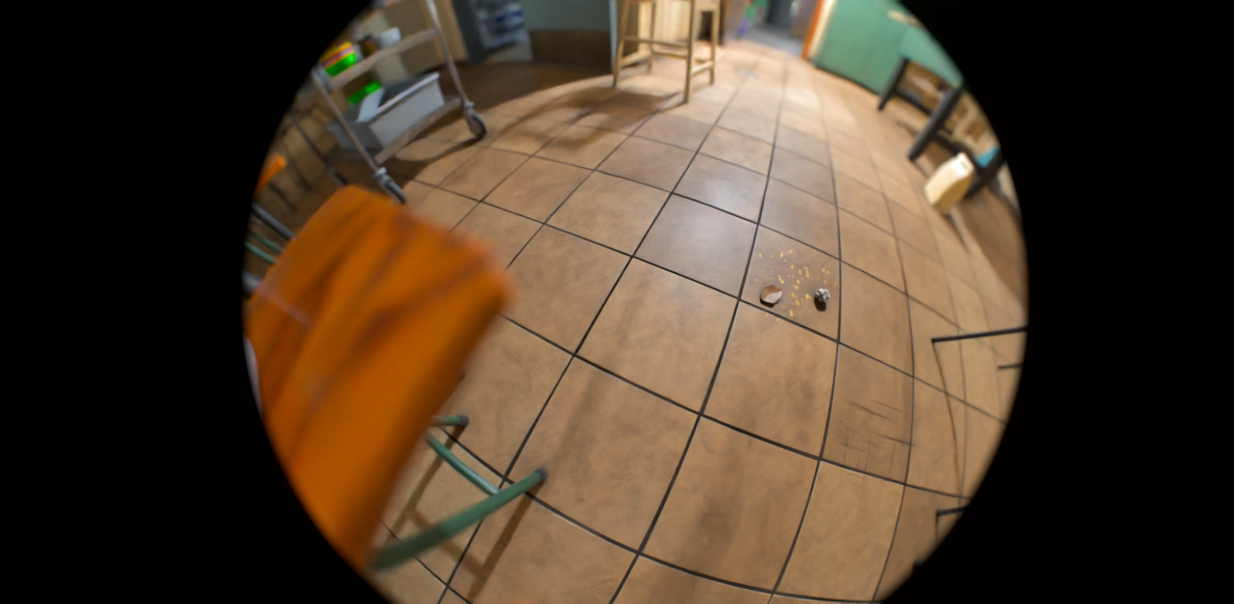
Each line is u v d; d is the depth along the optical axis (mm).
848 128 1291
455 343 109
